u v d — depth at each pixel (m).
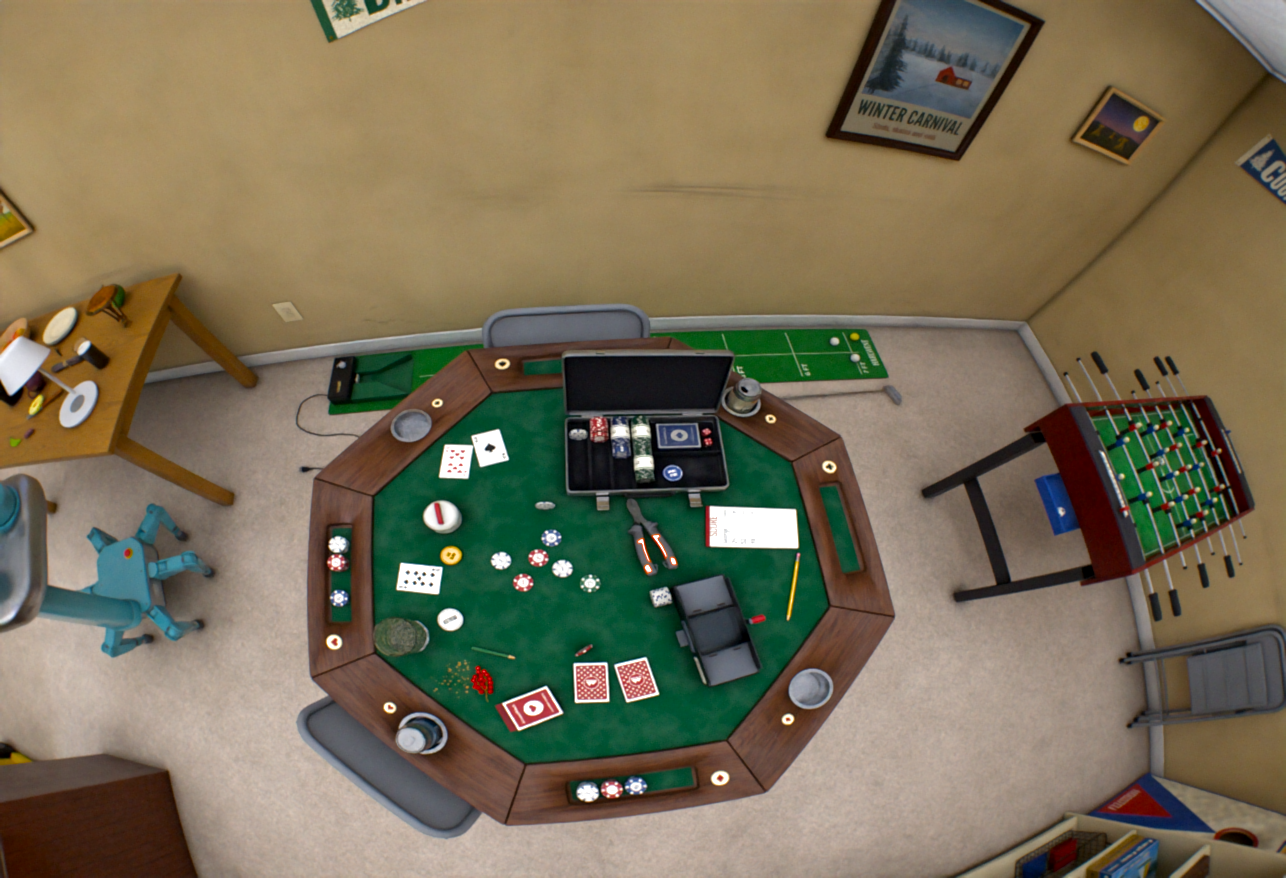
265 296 1.614
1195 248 1.257
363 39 0.802
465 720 0.847
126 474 1.701
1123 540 0.994
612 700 0.890
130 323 1.207
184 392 1.914
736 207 1.566
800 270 1.928
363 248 1.508
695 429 1.139
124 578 1.275
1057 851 1.058
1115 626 1.720
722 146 1.308
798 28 0.907
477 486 1.068
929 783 1.415
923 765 1.451
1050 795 1.348
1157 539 1.046
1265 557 1.054
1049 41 0.794
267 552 1.644
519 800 0.773
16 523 0.735
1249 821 0.617
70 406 1.039
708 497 1.098
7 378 0.741
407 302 1.828
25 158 0.642
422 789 0.815
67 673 1.238
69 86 0.536
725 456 1.146
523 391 1.183
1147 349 1.669
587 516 1.058
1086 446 1.122
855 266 1.920
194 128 0.872
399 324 1.952
